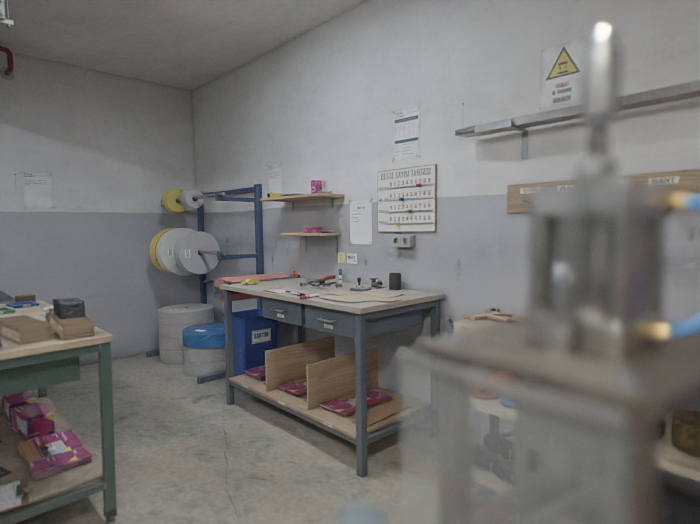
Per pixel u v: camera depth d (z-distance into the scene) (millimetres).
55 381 1919
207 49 3806
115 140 4440
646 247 546
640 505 409
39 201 4057
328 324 2483
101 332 2007
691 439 1626
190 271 4071
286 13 3184
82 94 4243
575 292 550
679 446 1668
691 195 1831
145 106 4610
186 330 4059
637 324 524
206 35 3535
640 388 411
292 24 3353
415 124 2798
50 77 4078
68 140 4184
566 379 437
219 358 3935
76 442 2252
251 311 3904
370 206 3108
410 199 2835
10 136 3909
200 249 4124
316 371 2692
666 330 522
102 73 4345
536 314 583
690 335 607
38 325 1859
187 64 4146
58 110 4125
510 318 2302
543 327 577
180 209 4417
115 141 4440
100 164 4362
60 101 4133
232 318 3617
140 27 3401
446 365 530
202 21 3301
